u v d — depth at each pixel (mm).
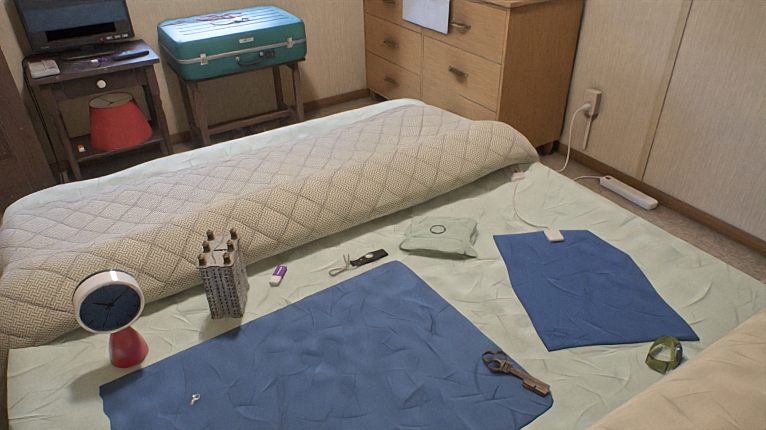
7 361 1076
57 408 956
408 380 1002
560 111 2814
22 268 1133
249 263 1271
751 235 2206
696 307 1138
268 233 1270
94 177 2900
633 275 1223
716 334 1077
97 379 1024
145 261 1166
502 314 1139
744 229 2229
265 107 3404
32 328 1070
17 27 2564
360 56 3582
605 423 815
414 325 1117
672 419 780
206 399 980
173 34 2592
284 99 3445
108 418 952
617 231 1349
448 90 2876
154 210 1446
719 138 2204
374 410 950
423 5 2804
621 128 2589
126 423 943
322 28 3354
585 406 946
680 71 2258
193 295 1217
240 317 1151
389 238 1376
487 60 2545
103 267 1139
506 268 1263
